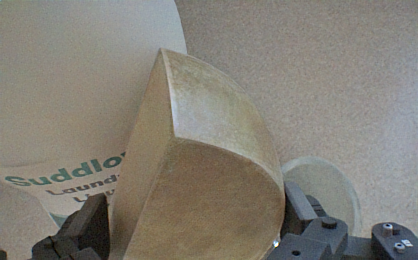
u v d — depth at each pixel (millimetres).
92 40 143
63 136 164
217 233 156
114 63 152
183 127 112
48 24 133
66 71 145
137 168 141
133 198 144
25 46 133
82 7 138
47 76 143
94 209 156
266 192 143
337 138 326
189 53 368
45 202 234
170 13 172
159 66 124
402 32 353
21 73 139
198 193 133
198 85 121
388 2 364
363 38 355
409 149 317
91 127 164
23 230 327
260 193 143
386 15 360
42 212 331
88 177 197
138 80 160
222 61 362
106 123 165
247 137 127
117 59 152
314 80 346
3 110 150
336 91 340
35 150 167
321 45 357
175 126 110
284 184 169
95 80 151
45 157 172
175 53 126
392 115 328
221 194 137
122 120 167
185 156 117
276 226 166
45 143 165
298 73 350
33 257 124
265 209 152
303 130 331
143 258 157
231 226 155
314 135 329
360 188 310
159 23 163
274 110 340
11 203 336
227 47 366
